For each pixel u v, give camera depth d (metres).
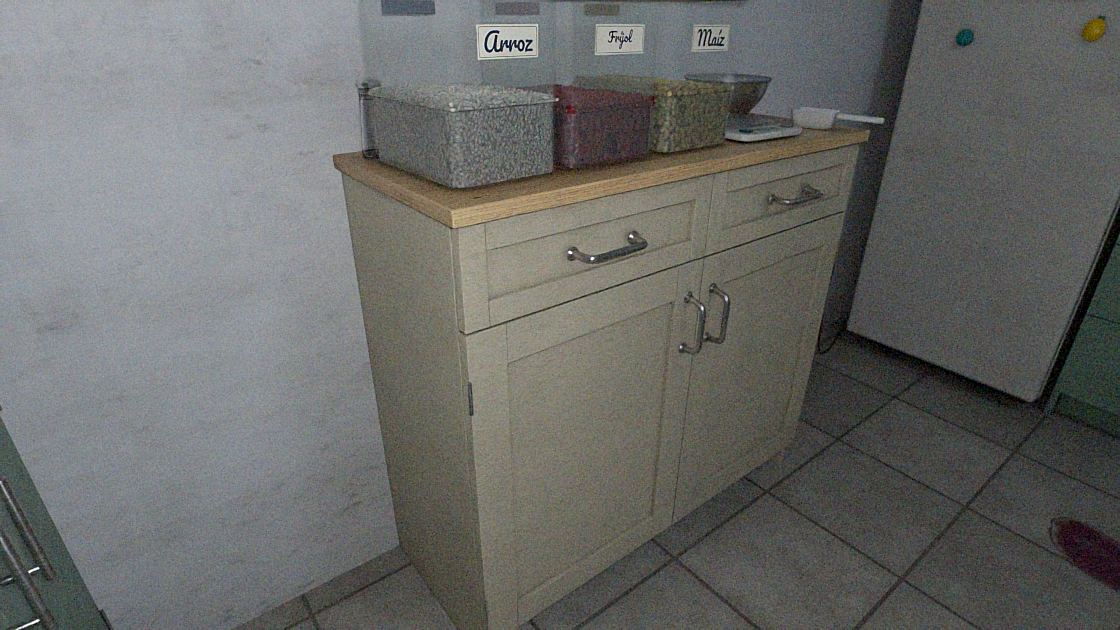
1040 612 1.142
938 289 1.803
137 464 0.904
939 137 1.689
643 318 0.954
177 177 0.805
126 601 0.967
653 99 0.856
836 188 1.190
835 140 1.089
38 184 0.716
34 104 0.687
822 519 1.369
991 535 1.320
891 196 1.840
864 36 1.717
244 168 0.853
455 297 0.730
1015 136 1.544
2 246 0.714
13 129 0.683
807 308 1.295
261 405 0.995
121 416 0.867
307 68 0.857
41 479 0.829
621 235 0.855
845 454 1.576
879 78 1.852
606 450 1.020
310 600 1.172
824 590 1.196
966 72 1.592
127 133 0.753
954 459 1.555
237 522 1.043
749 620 1.137
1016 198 1.580
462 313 0.727
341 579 1.218
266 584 1.125
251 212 0.880
